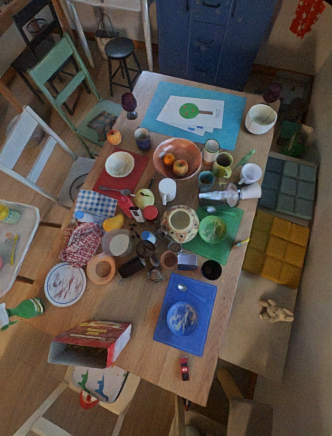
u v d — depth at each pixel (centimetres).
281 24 173.5
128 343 80.1
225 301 82.8
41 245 172.2
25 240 92.9
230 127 108.0
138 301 84.7
